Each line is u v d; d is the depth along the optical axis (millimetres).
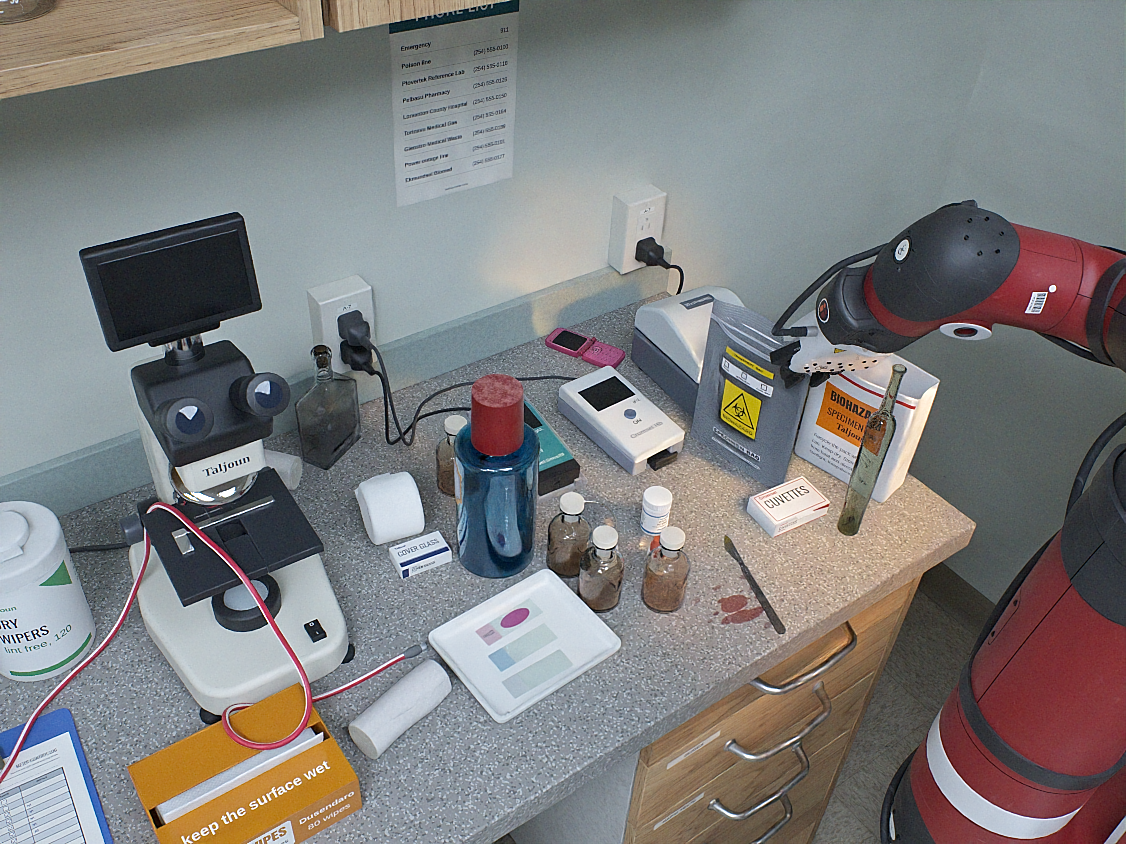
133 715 1040
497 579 1196
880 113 1760
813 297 1961
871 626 1413
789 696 1377
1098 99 1706
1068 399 1946
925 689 2217
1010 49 1800
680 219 1613
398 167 1256
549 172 1403
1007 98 1836
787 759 1524
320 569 1130
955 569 2331
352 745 1027
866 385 1239
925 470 2301
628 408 1369
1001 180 1901
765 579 1217
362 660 1103
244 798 926
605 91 1380
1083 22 1682
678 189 1572
